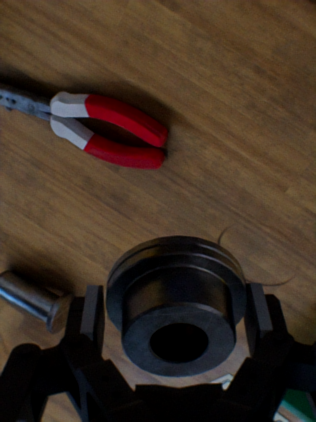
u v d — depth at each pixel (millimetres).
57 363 252
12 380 236
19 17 465
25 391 231
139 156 487
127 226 558
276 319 276
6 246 649
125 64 455
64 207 576
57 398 816
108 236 576
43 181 565
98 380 229
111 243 580
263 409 241
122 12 429
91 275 622
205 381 658
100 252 594
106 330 670
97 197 551
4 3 462
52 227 600
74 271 629
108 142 499
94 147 499
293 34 390
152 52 440
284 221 486
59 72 483
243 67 419
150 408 225
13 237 635
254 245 513
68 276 638
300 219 478
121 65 456
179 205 518
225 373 635
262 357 247
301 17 381
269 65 411
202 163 483
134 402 218
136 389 235
